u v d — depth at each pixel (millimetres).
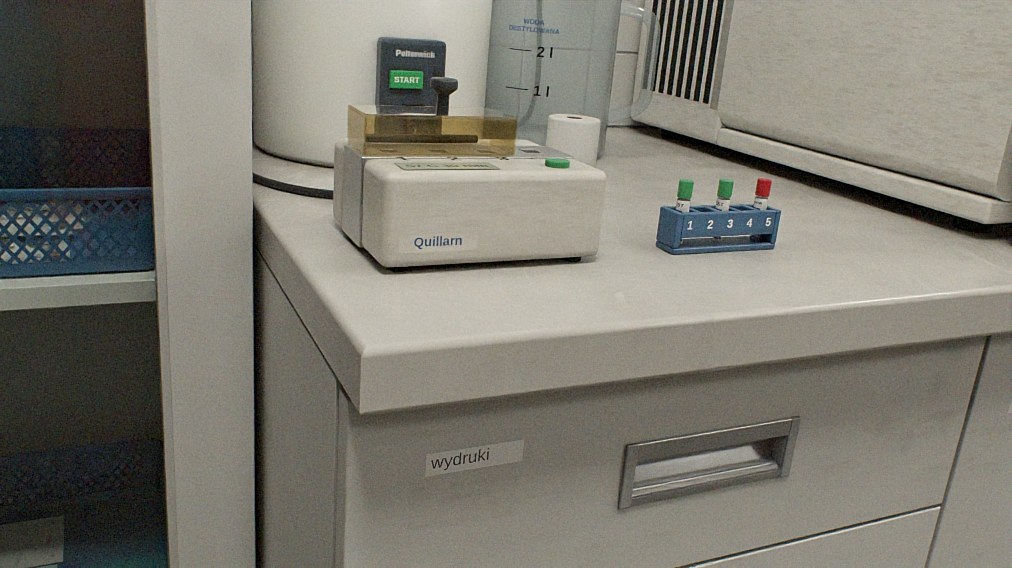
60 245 725
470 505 506
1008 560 782
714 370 515
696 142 1145
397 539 492
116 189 660
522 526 528
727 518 604
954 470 703
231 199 621
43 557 894
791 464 615
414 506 490
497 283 521
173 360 640
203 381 655
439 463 487
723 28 1004
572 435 522
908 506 691
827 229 728
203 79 589
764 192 638
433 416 476
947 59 746
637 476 571
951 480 706
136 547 924
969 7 724
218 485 687
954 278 616
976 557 757
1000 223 810
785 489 621
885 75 804
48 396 1001
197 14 574
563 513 539
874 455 652
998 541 764
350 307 463
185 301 630
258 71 816
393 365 422
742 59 978
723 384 562
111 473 1000
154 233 610
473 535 514
